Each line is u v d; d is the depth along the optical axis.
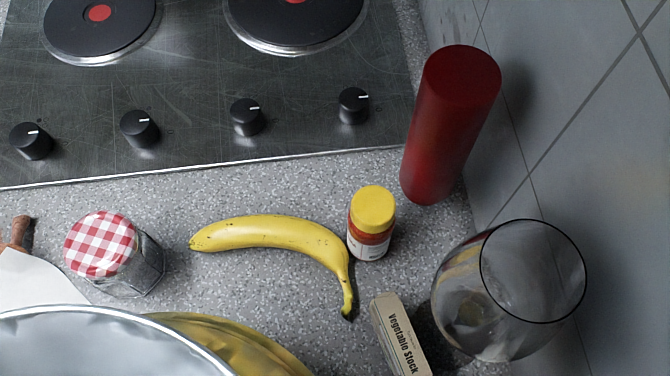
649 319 0.238
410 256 0.488
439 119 0.335
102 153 0.531
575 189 0.295
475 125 0.340
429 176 0.409
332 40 0.593
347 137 0.539
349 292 0.455
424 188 0.431
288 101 0.560
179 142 0.537
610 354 0.276
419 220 0.504
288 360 0.337
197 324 0.336
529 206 0.364
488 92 0.319
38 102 0.560
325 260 0.464
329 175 0.526
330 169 0.529
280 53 0.588
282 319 0.461
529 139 0.351
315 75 0.576
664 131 0.213
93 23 0.604
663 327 0.228
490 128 0.426
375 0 0.627
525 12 0.333
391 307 0.395
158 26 0.608
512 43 0.360
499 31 0.382
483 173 0.457
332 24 0.599
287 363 0.332
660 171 0.219
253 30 0.595
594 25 0.256
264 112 0.554
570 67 0.285
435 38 0.568
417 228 0.500
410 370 0.375
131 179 0.524
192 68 0.581
